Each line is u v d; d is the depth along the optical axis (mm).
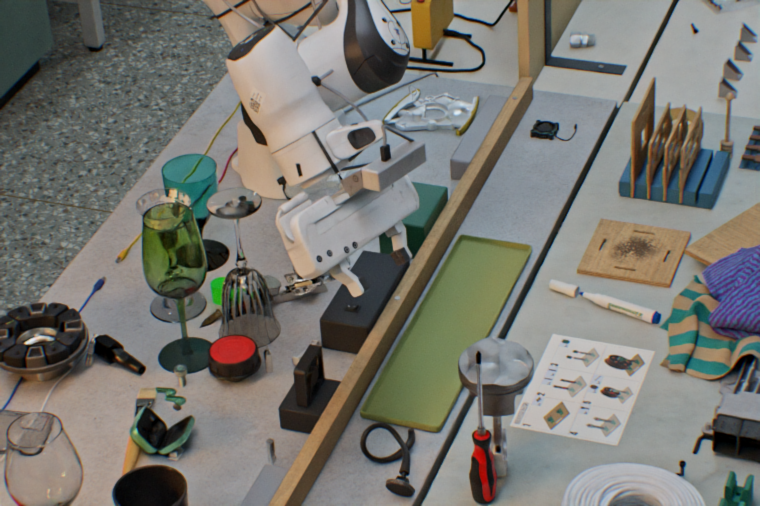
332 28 2347
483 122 3074
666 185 2910
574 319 2708
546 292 2763
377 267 2750
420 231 2813
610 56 3330
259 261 2867
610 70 3286
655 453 2473
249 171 3012
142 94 4838
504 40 3397
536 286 2776
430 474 2478
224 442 2541
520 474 2456
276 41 2296
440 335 2692
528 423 2534
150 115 4754
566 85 3260
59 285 2848
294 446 2526
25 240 4347
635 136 2883
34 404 2628
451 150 3081
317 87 2320
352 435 2537
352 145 2303
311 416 2523
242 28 2873
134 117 4751
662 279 2758
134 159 4595
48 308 2690
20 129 4737
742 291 2629
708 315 2670
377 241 2890
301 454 2451
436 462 2496
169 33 5085
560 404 2561
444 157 3066
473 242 2867
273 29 2307
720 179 2941
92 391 2643
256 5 2820
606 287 2764
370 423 2554
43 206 4455
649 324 2689
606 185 2974
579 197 2952
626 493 2348
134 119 4743
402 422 2539
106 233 2950
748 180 2962
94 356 2706
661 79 3258
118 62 4977
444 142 3101
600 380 2596
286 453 2516
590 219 2903
